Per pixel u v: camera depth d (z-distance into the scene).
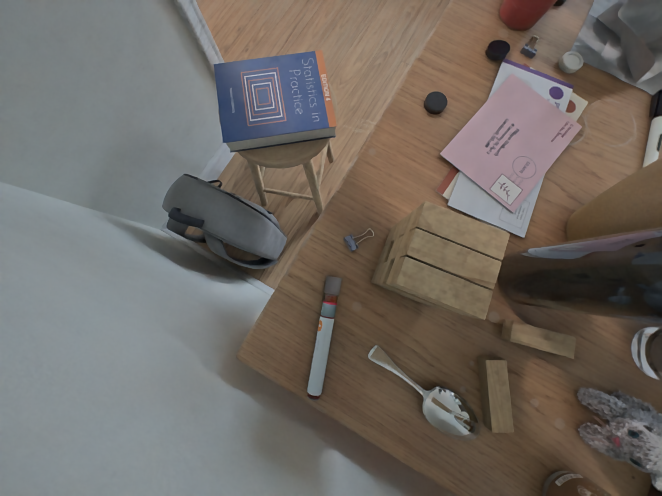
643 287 0.152
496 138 0.311
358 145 1.102
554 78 0.329
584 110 0.327
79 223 0.500
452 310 0.205
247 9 1.198
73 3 0.441
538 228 0.301
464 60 0.335
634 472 0.262
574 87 0.332
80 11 0.453
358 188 0.303
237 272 0.926
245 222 0.624
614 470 0.262
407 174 0.308
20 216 0.381
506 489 0.257
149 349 0.255
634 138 0.323
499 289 0.288
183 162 0.863
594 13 0.350
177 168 0.852
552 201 0.307
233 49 1.162
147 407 0.190
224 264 0.932
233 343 0.374
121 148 0.647
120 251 0.479
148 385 0.211
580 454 0.263
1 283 0.228
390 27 1.201
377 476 0.265
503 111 0.317
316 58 0.588
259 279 1.001
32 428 0.138
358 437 0.319
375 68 1.164
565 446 0.264
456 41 0.339
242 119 0.560
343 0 1.219
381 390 0.268
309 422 0.290
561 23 0.348
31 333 0.195
